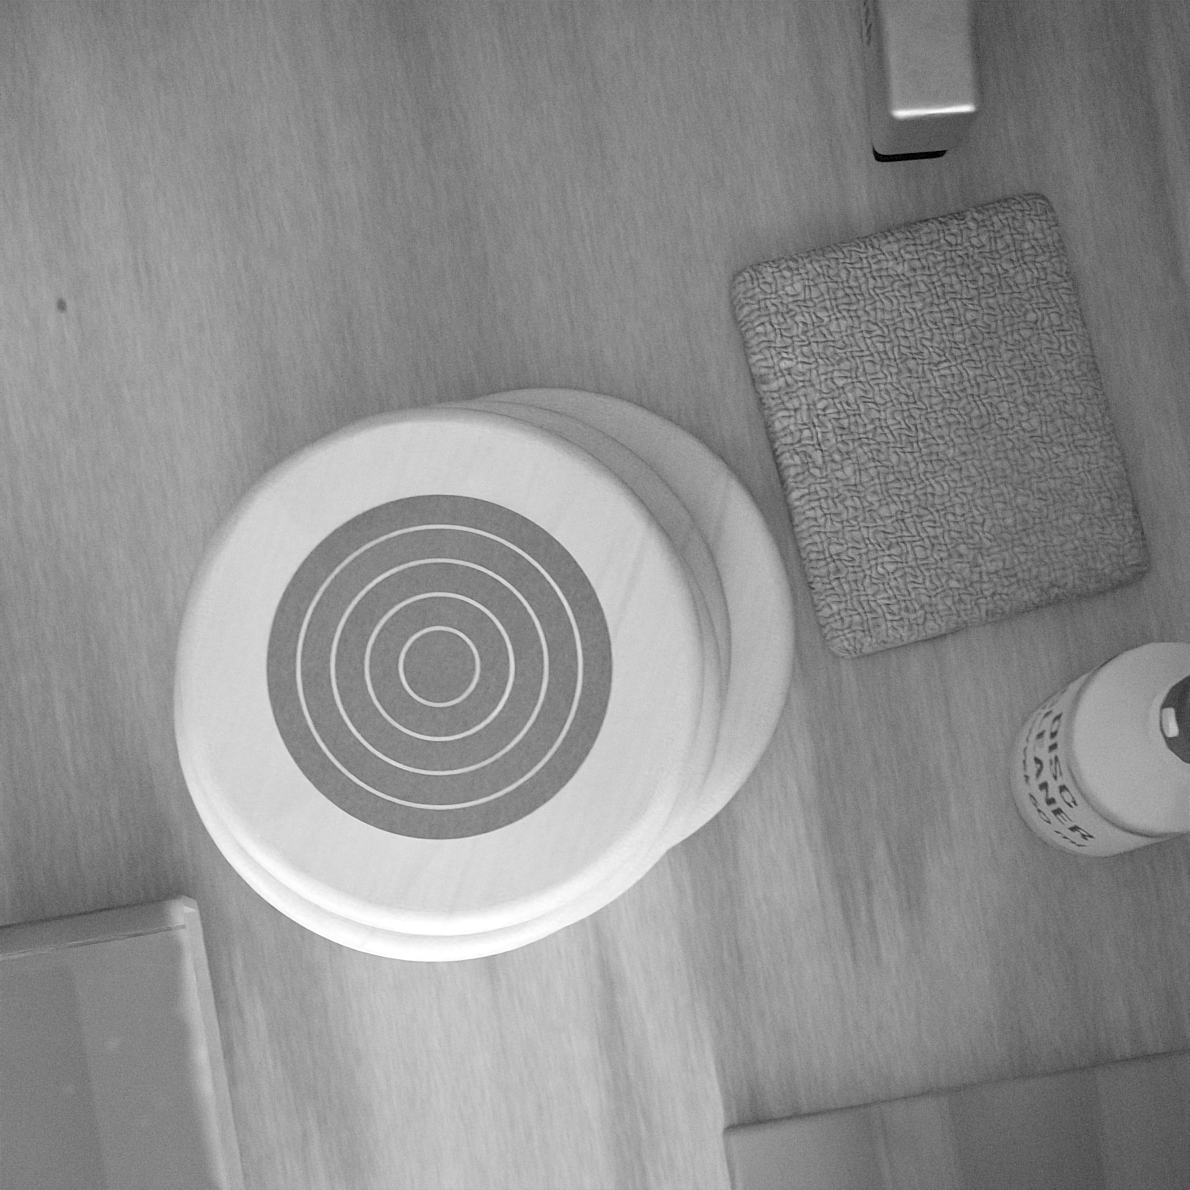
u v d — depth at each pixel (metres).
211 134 0.581
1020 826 0.572
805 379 0.563
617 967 0.570
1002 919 0.571
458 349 0.578
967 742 0.573
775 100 0.581
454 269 0.579
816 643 0.574
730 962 0.570
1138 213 0.579
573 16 0.582
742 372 0.578
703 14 0.582
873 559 0.561
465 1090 0.569
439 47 0.582
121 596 0.575
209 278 0.579
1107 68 0.581
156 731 0.573
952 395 0.563
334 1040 0.570
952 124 0.549
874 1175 0.554
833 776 0.573
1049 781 0.529
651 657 0.517
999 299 0.564
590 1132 0.568
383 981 0.570
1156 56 0.581
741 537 0.556
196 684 0.517
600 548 0.518
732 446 0.577
